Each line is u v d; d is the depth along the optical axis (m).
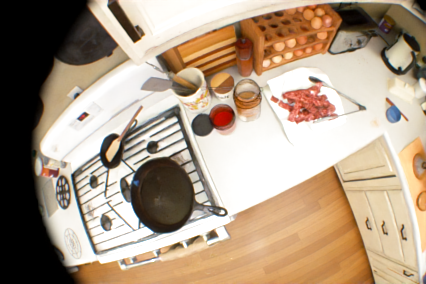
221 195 0.712
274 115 0.763
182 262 1.495
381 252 1.123
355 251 1.492
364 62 0.814
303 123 0.730
